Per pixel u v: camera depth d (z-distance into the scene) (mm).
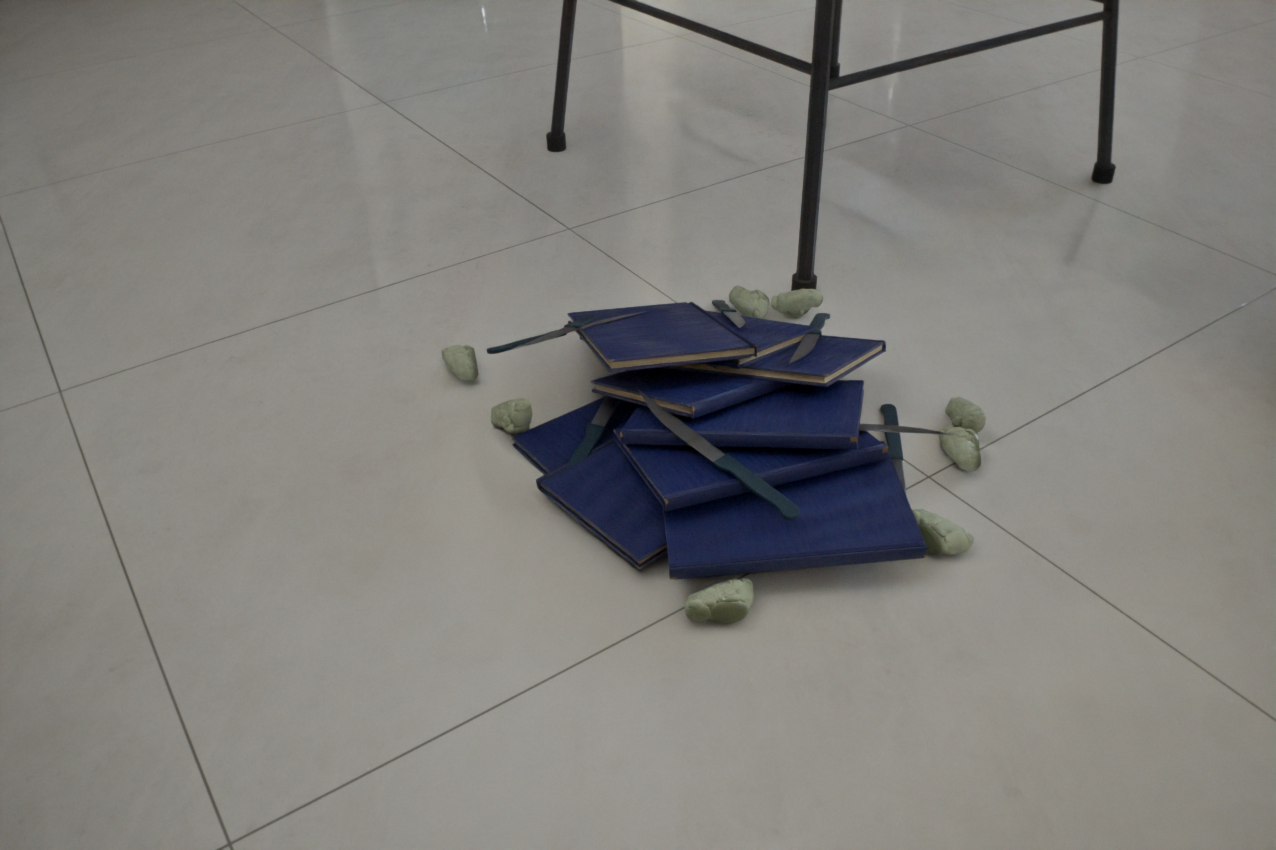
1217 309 1093
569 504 825
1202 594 758
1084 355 1024
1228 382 981
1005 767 643
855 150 1467
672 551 764
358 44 1959
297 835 615
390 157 1484
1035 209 1301
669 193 1358
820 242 1235
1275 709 671
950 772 642
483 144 1516
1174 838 599
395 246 1251
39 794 638
